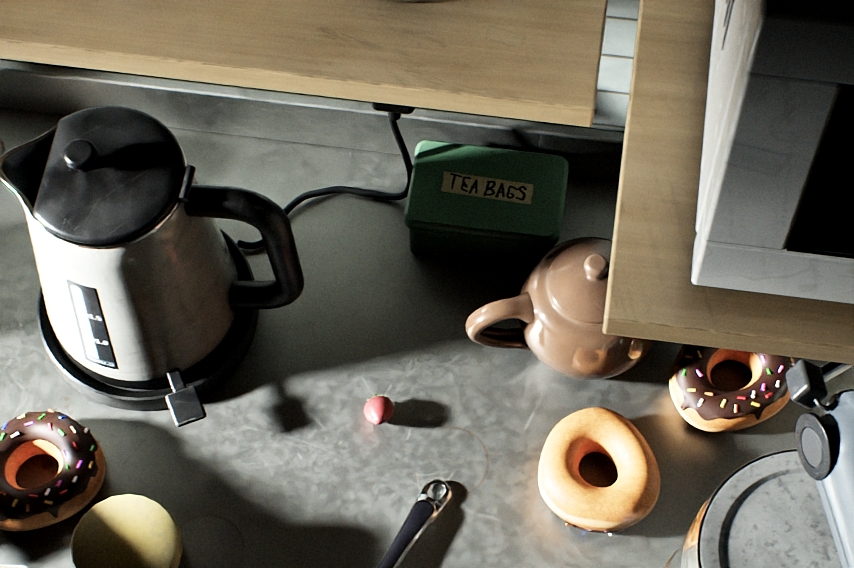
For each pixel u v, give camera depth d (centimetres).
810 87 77.2
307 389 139.7
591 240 136.5
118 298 126.3
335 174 148.9
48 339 139.1
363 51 103.2
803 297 94.1
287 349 141.3
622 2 129.5
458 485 136.1
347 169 149.2
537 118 103.1
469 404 139.3
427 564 133.1
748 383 140.5
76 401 138.9
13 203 147.2
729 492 114.2
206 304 132.7
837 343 94.8
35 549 133.2
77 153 120.8
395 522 134.6
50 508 131.3
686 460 137.3
